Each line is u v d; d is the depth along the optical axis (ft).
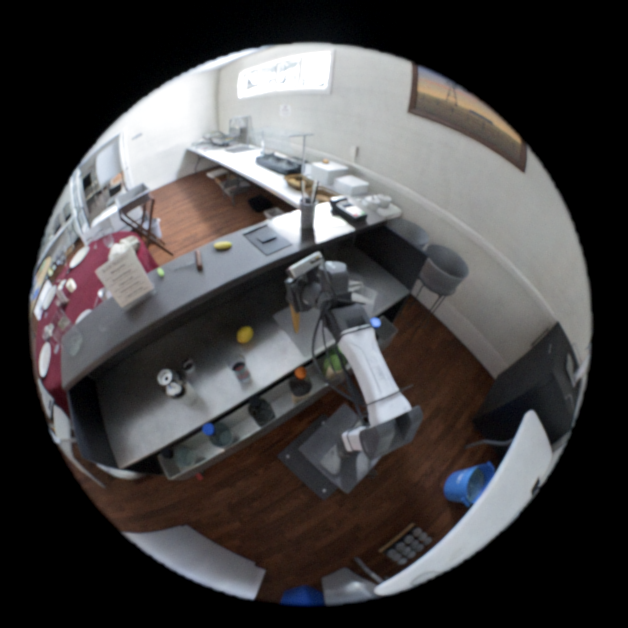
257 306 3.080
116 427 1.923
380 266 3.711
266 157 7.584
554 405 2.170
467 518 1.670
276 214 9.409
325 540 3.231
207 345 2.696
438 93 2.417
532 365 3.303
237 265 2.342
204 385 2.403
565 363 2.300
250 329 2.698
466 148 3.193
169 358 2.547
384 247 3.432
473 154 3.153
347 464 2.268
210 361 2.578
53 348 2.453
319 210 3.111
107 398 2.103
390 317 4.133
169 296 2.062
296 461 4.230
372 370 1.286
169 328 2.707
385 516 3.543
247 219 9.189
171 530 2.386
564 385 2.030
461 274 4.497
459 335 6.184
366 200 5.208
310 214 2.615
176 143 10.820
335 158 6.568
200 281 2.191
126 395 2.187
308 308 2.014
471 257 4.791
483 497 1.829
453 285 4.256
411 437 1.256
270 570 2.624
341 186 5.855
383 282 3.492
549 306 3.194
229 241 2.588
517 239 3.415
